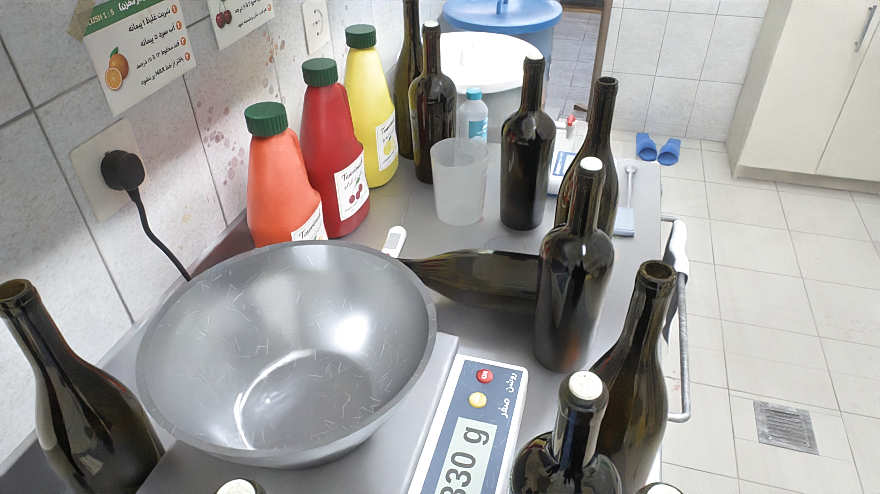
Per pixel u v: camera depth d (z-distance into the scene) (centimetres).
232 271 60.4
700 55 278.3
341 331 64.2
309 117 86.4
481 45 142.7
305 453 44.4
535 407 70.5
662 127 303.6
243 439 56.3
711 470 158.1
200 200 79.2
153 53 66.5
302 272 63.5
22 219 54.5
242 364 61.1
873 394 176.9
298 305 63.9
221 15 76.9
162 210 72.4
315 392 60.8
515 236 96.8
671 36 276.8
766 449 162.9
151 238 68.4
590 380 38.0
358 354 63.7
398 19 139.6
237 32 80.7
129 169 62.3
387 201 105.2
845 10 220.0
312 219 81.4
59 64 55.6
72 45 56.6
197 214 79.0
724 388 179.5
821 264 224.1
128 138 64.8
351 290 63.3
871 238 236.4
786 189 264.9
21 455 57.2
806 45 230.3
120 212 65.9
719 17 266.6
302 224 79.1
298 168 77.5
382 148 105.1
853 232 239.6
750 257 227.8
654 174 111.4
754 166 264.2
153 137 68.9
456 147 120.3
